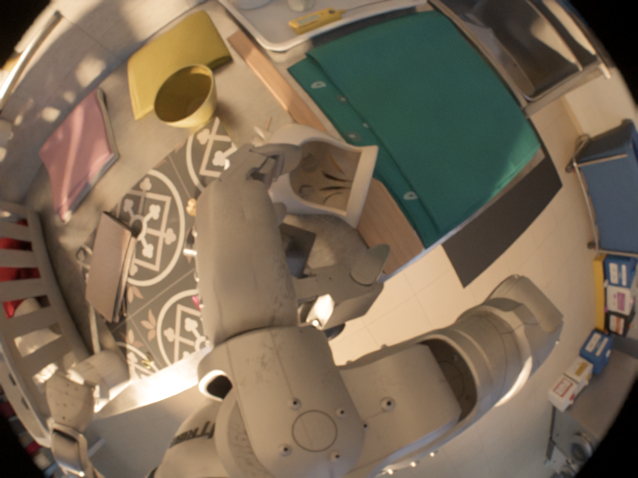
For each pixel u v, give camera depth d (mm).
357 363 91
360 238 360
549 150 1162
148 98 352
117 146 370
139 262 373
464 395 95
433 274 1245
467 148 337
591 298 1181
